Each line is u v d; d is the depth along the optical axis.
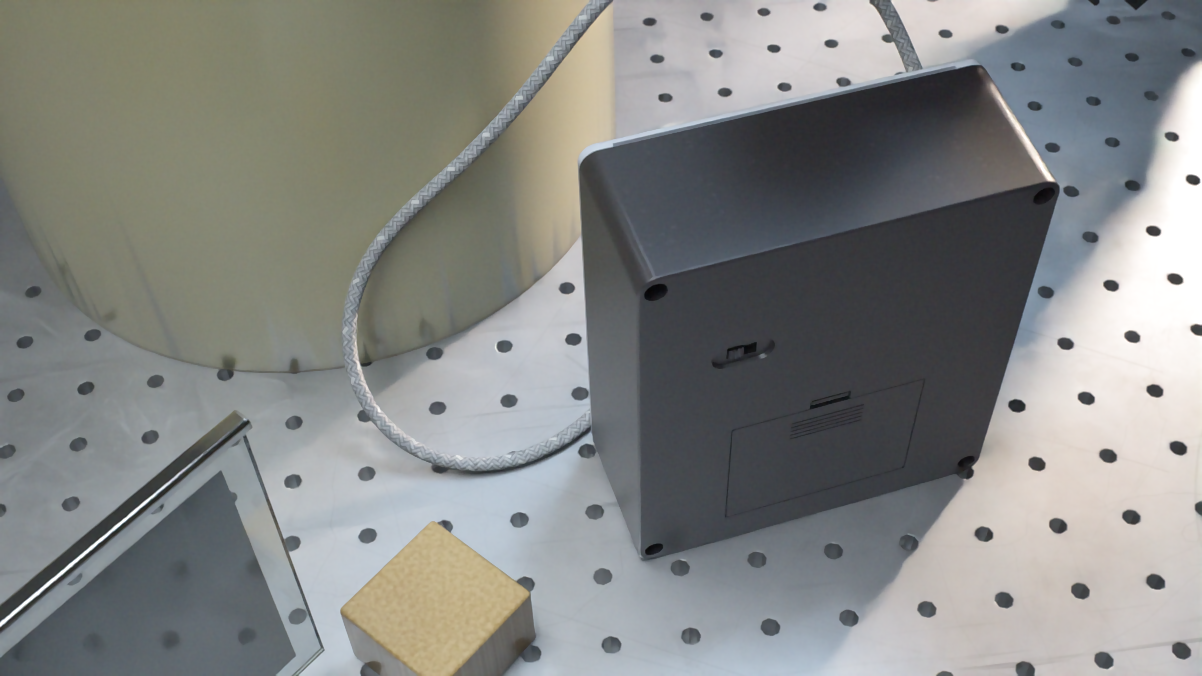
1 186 0.613
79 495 0.518
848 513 0.508
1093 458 0.520
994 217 0.412
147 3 0.417
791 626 0.482
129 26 0.425
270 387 0.546
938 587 0.490
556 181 0.549
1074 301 0.564
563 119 0.533
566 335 0.559
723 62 0.651
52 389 0.547
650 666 0.474
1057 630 0.479
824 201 0.404
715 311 0.406
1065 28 0.662
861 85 0.431
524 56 0.491
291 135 0.461
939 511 0.508
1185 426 0.527
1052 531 0.502
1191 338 0.552
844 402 0.460
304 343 0.537
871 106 0.425
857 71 0.646
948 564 0.495
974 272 0.429
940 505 0.509
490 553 0.501
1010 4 0.673
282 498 0.516
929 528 0.504
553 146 0.535
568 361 0.551
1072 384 0.540
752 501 0.489
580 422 0.527
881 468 0.498
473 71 0.476
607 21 0.551
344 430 0.533
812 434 0.469
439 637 0.448
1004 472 0.517
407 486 0.518
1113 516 0.505
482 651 0.450
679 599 0.489
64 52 0.438
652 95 0.639
